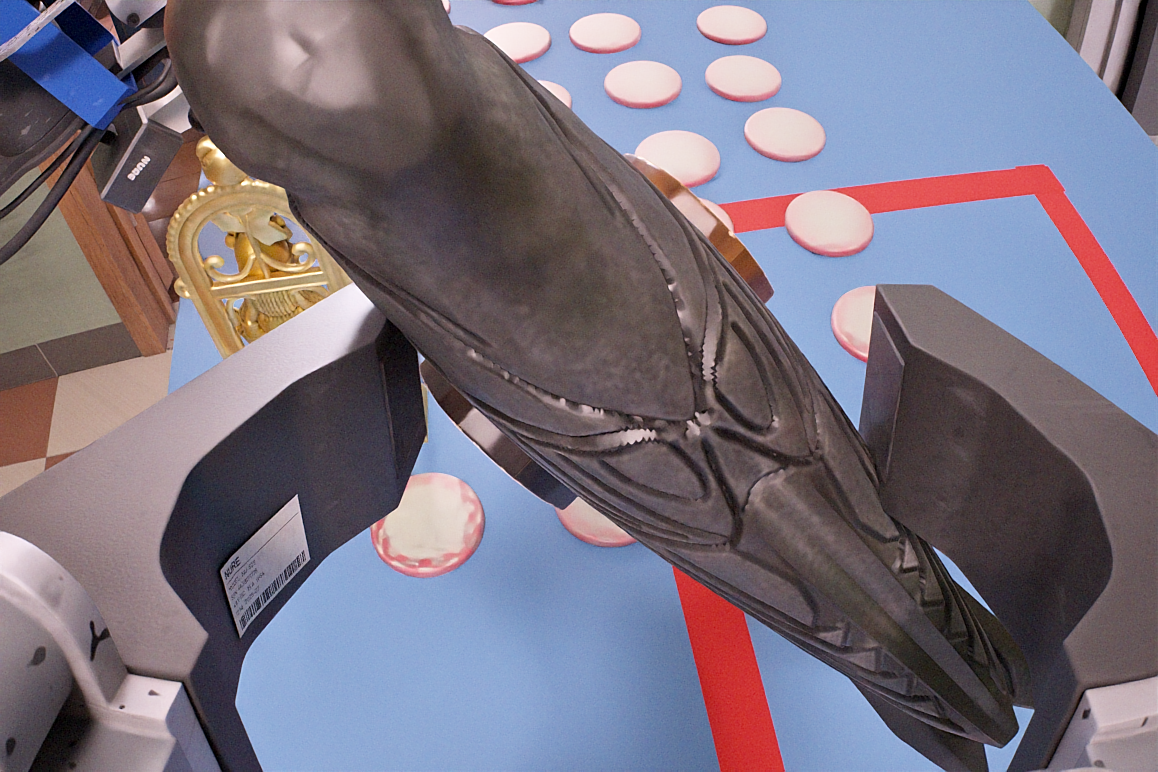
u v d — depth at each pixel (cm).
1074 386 9.7
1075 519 8.3
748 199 57.3
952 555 10.9
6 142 31.5
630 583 42.2
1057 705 6.1
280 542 10.4
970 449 10.3
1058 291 51.6
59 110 32.0
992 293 51.7
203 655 6.5
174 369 51.4
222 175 32.5
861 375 48.6
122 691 6.0
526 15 72.2
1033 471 9.1
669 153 59.4
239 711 38.9
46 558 5.7
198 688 6.3
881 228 55.3
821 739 37.0
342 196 8.3
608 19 70.1
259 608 10.1
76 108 31.6
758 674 39.1
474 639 40.9
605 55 67.9
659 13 71.5
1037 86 64.9
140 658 6.3
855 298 51.2
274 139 7.7
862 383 48.3
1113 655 5.9
